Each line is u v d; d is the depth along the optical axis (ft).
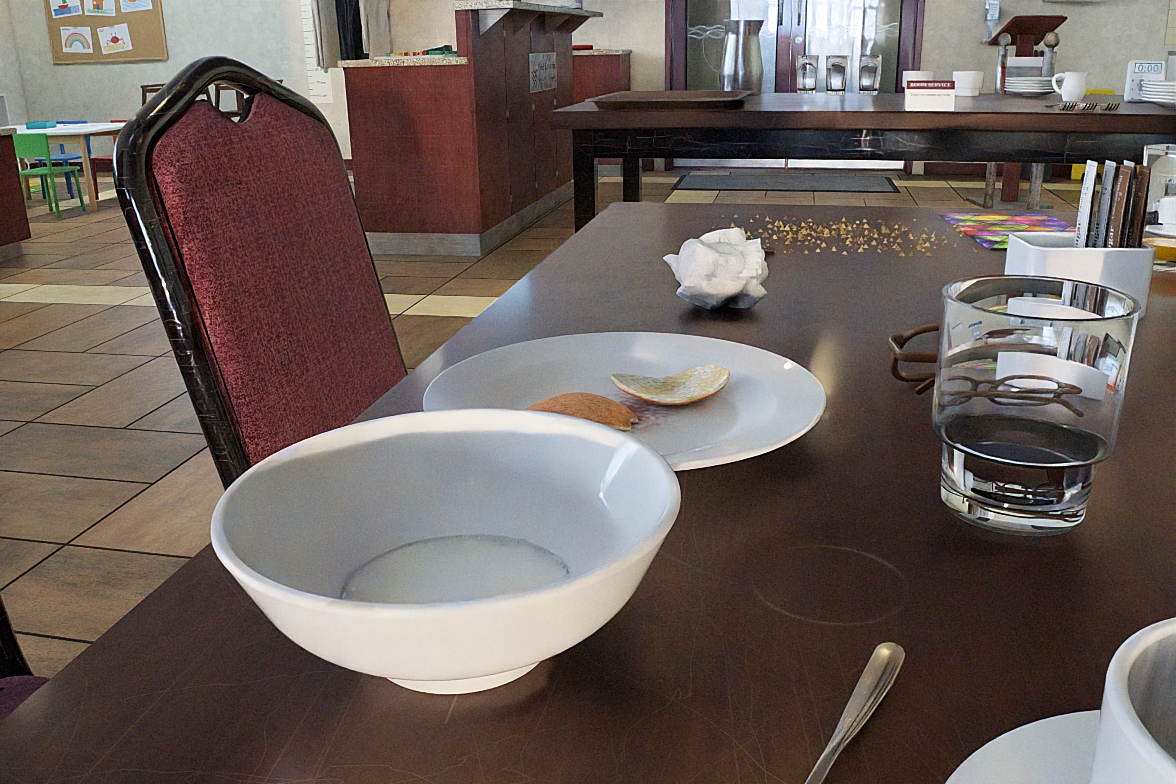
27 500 7.246
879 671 1.033
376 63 14.512
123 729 0.975
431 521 1.233
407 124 14.777
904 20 22.869
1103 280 2.248
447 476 1.266
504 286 13.388
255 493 1.094
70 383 9.844
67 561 6.356
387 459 1.246
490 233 15.769
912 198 20.119
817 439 1.660
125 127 2.826
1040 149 6.851
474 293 13.048
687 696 1.015
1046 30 18.004
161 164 2.857
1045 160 6.868
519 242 16.324
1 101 25.784
